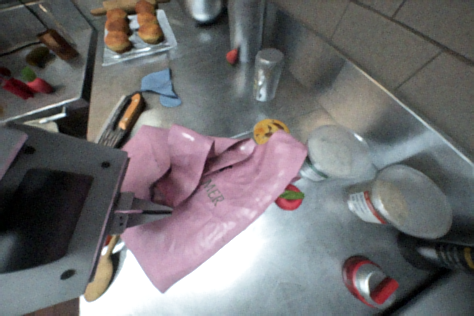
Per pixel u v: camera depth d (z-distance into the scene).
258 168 0.233
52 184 0.080
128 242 0.198
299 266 0.224
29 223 0.071
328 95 0.336
